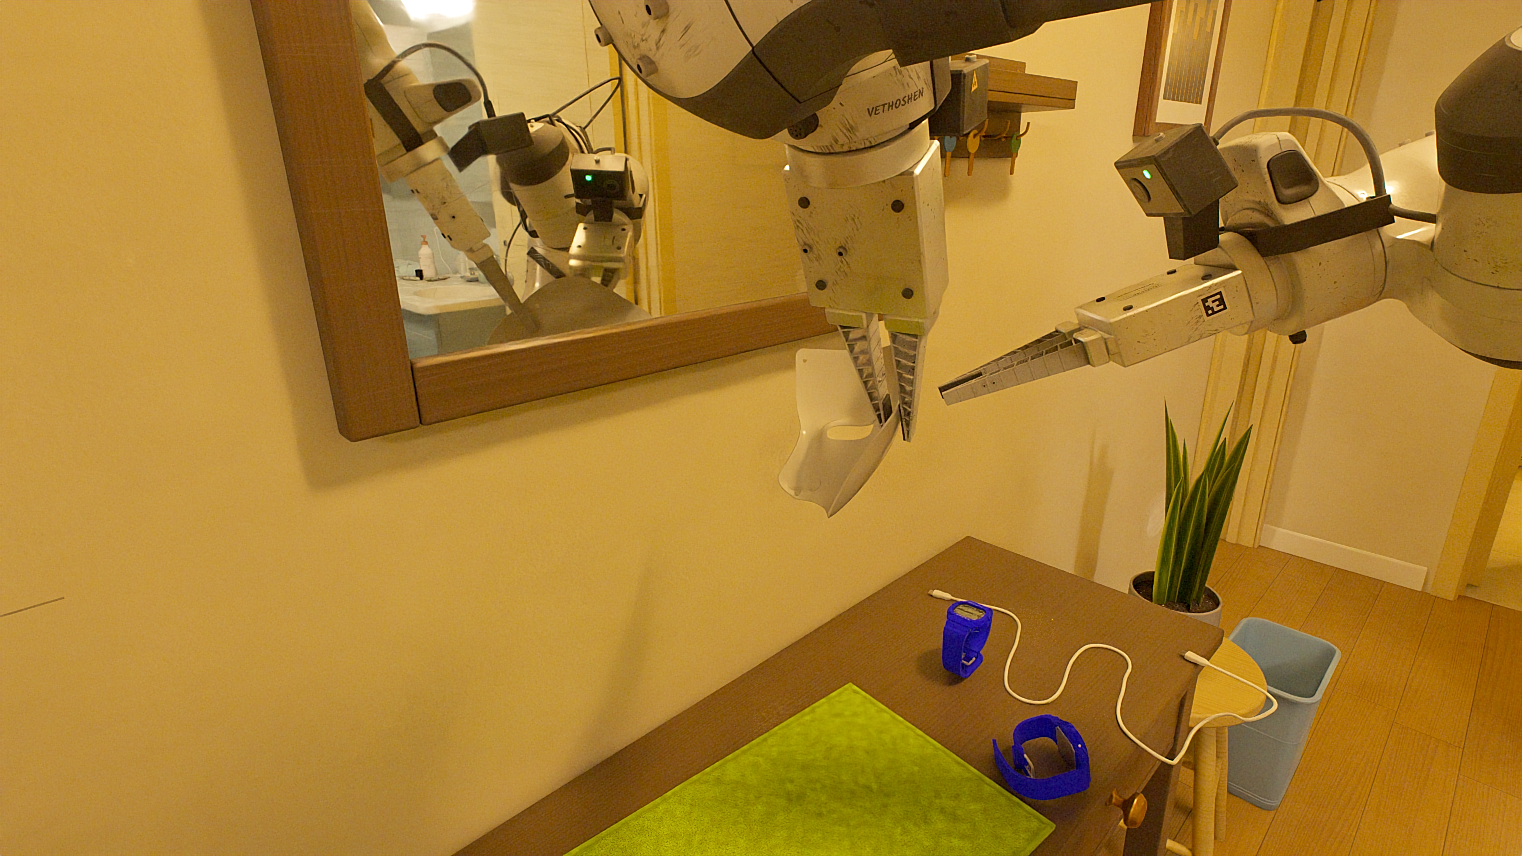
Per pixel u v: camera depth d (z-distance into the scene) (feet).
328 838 1.805
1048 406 4.140
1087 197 3.923
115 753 1.473
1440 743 5.949
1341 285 1.498
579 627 2.194
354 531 1.693
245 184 1.422
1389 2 7.214
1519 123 1.133
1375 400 7.953
